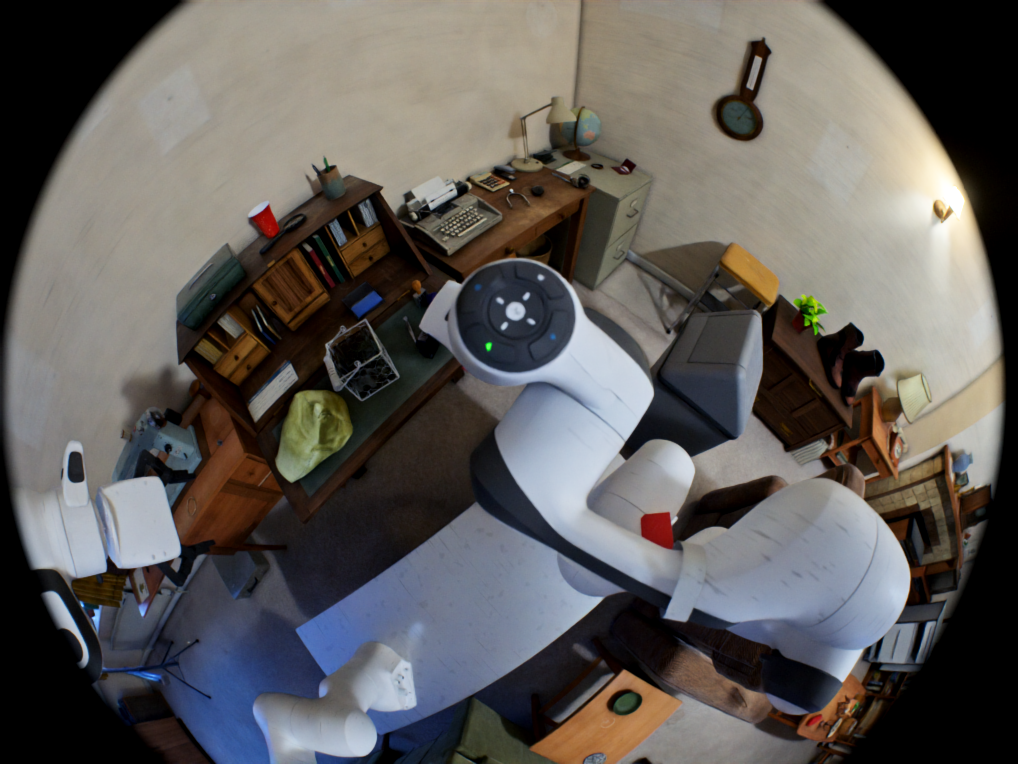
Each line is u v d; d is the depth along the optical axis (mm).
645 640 745
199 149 345
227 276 562
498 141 1197
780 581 103
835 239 729
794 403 1139
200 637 865
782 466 1314
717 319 860
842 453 1079
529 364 163
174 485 611
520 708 903
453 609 597
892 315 590
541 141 1387
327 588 1162
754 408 1409
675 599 140
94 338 298
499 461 210
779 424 1298
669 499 336
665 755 627
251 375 813
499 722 700
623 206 1310
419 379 783
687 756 579
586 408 207
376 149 827
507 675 992
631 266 1967
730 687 460
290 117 506
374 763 513
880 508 769
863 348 866
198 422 739
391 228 866
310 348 842
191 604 968
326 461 694
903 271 415
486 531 678
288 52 314
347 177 803
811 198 716
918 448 496
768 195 914
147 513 148
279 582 1149
